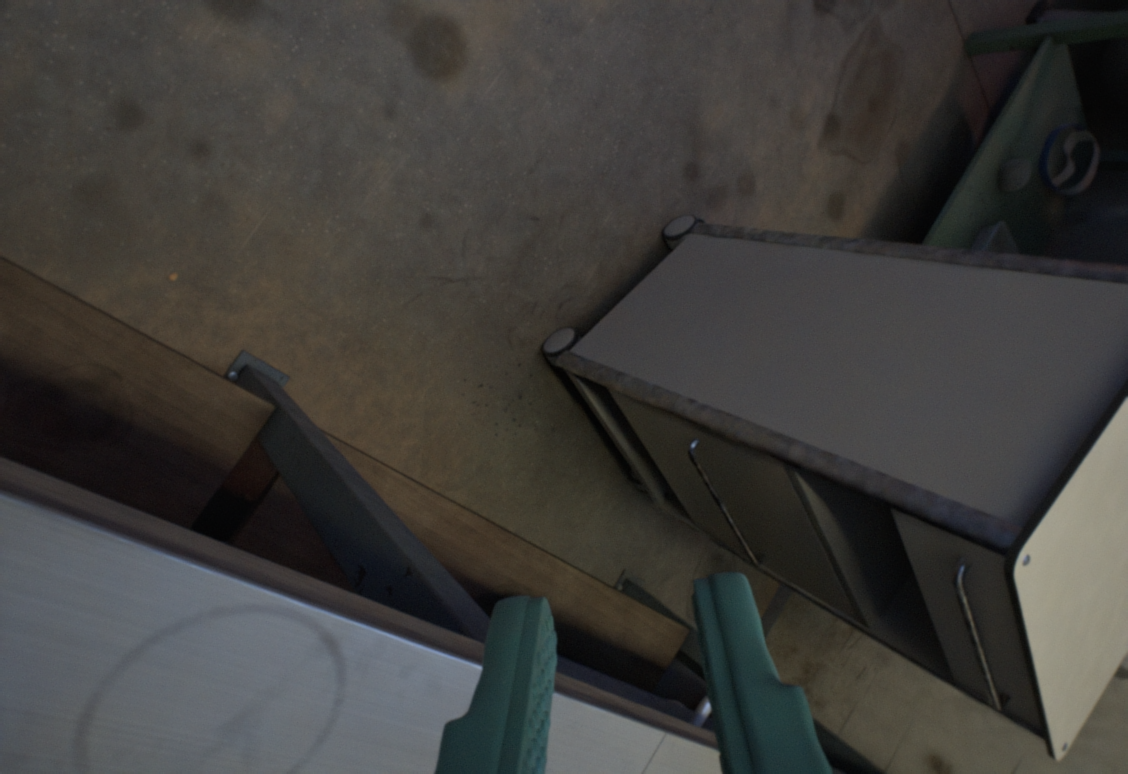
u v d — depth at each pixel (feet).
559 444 4.629
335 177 3.423
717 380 3.293
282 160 3.273
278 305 3.425
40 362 2.344
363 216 3.546
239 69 3.086
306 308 3.502
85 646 0.628
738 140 4.839
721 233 4.205
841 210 5.653
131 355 2.486
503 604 0.486
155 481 2.633
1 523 0.570
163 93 2.954
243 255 3.282
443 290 3.891
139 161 2.967
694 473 3.762
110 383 2.472
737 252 4.000
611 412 4.310
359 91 3.386
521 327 4.236
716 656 0.407
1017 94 5.396
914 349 2.847
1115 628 2.814
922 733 5.221
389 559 1.773
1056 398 2.386
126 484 2.581
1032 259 2.860
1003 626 2.483
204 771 0.721
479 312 4.051
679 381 3.423
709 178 4.778
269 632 0.723
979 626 2.619
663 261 4.332
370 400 3.810
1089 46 6.353
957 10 5.844
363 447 3.855
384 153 3.525
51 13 2.694
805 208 5.403
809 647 6.070
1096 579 2.510
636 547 5.297
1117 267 2.628
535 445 4.520
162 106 2.964
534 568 3.797
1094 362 2.414
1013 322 2.704
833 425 2.767
